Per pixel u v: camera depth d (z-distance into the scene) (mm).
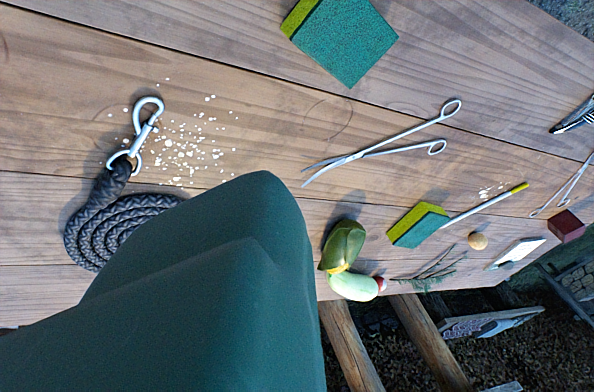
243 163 467
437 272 946
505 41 444
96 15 294
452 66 449
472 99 505
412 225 674
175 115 385
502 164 662
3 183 384
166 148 413
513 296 3697
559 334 4700
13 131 345
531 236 994
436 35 407
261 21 338
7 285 506
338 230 605
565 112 596
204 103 385
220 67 360
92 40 307
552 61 496
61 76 321
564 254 4087
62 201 425
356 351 2186
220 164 456
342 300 2429
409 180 610
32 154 369
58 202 425
